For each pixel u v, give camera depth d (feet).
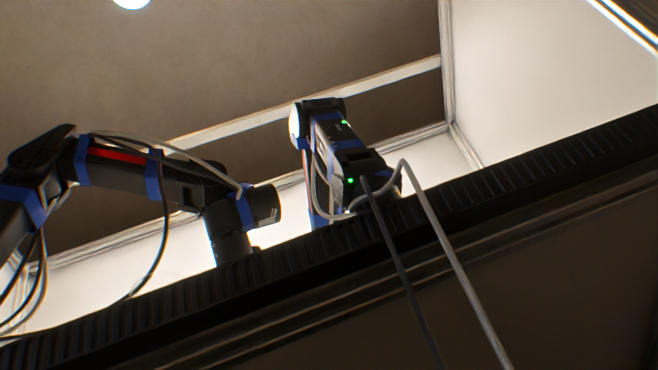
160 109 7.311
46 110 6.790
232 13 6.911
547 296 2.694
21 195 2.617
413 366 2.627
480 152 6.015
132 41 6.677
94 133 2.926
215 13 6.836
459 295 2.414
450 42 5.864
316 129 2.921
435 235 1.962
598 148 2.085
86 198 7.685
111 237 5.847
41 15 6.164
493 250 2.079
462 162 6.220
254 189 2.936
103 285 5.549
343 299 1.918
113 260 5.757
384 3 7.574
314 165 2.981
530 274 2.521
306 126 3.149
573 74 3.717
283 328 1.893
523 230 2.061
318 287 1.966
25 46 6.290
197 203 2.965
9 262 5.514
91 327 1.761
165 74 7.060
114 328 1.750
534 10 3.975
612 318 3.099
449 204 1.960
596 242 2.564
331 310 1.973
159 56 6.899
